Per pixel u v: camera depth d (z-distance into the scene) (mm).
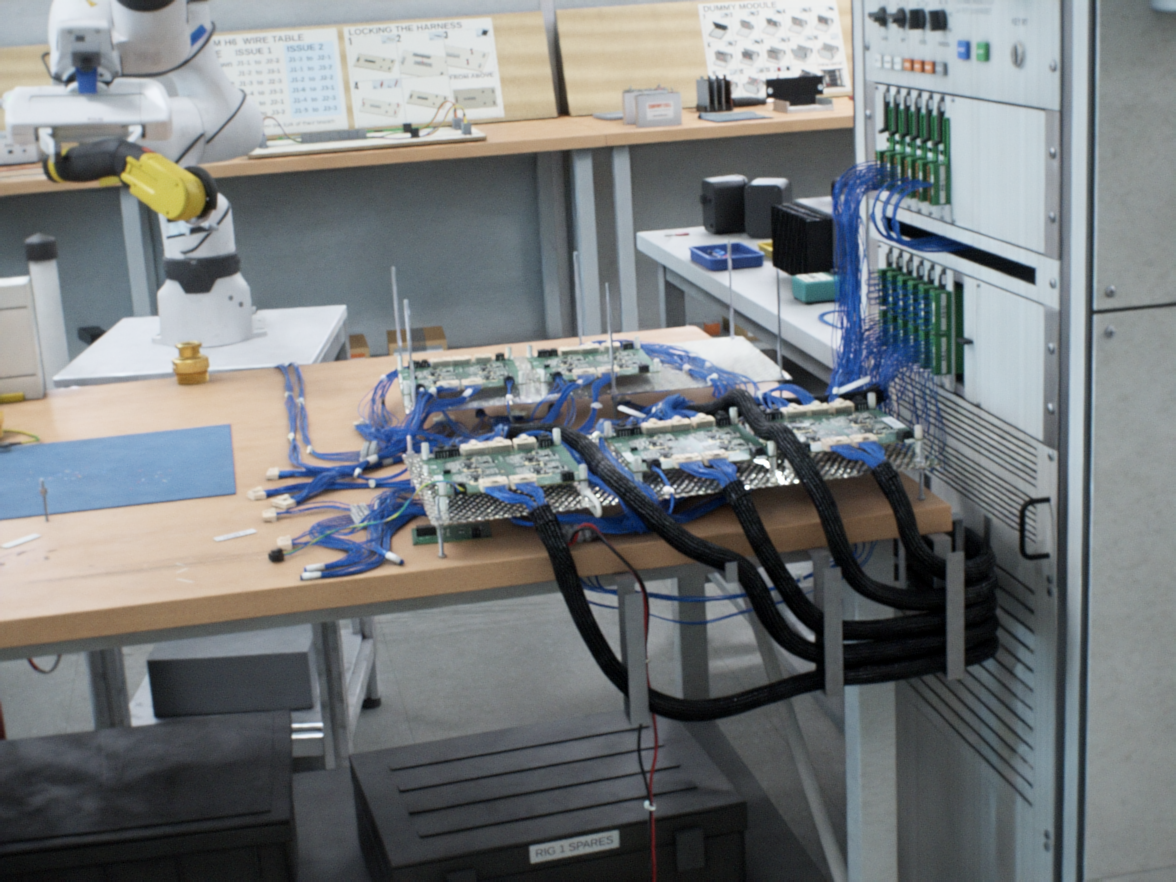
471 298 5381
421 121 5071
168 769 2040
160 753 2083
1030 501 1688
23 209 5056
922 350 1916
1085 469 1620
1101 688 1672
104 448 2034
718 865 2020
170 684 2927
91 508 1804
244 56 5019
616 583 1693
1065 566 1682
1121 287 1578
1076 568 1660
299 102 5022
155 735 2133
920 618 1639
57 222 5084
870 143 2055
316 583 1554
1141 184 1558
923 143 1873
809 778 2022
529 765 2127
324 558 1616
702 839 1994
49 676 3549
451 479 1661
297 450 1969
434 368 2113
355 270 5290
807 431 1746
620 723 2233
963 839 2004
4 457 2020
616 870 1986
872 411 1812
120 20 2321
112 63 2288
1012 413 1755
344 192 5229
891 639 1644
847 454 1656
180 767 2043
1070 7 1552
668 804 2014
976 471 1861
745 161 5454
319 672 2837
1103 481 1620
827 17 5333
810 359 2544
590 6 5247
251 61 5020
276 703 2938
